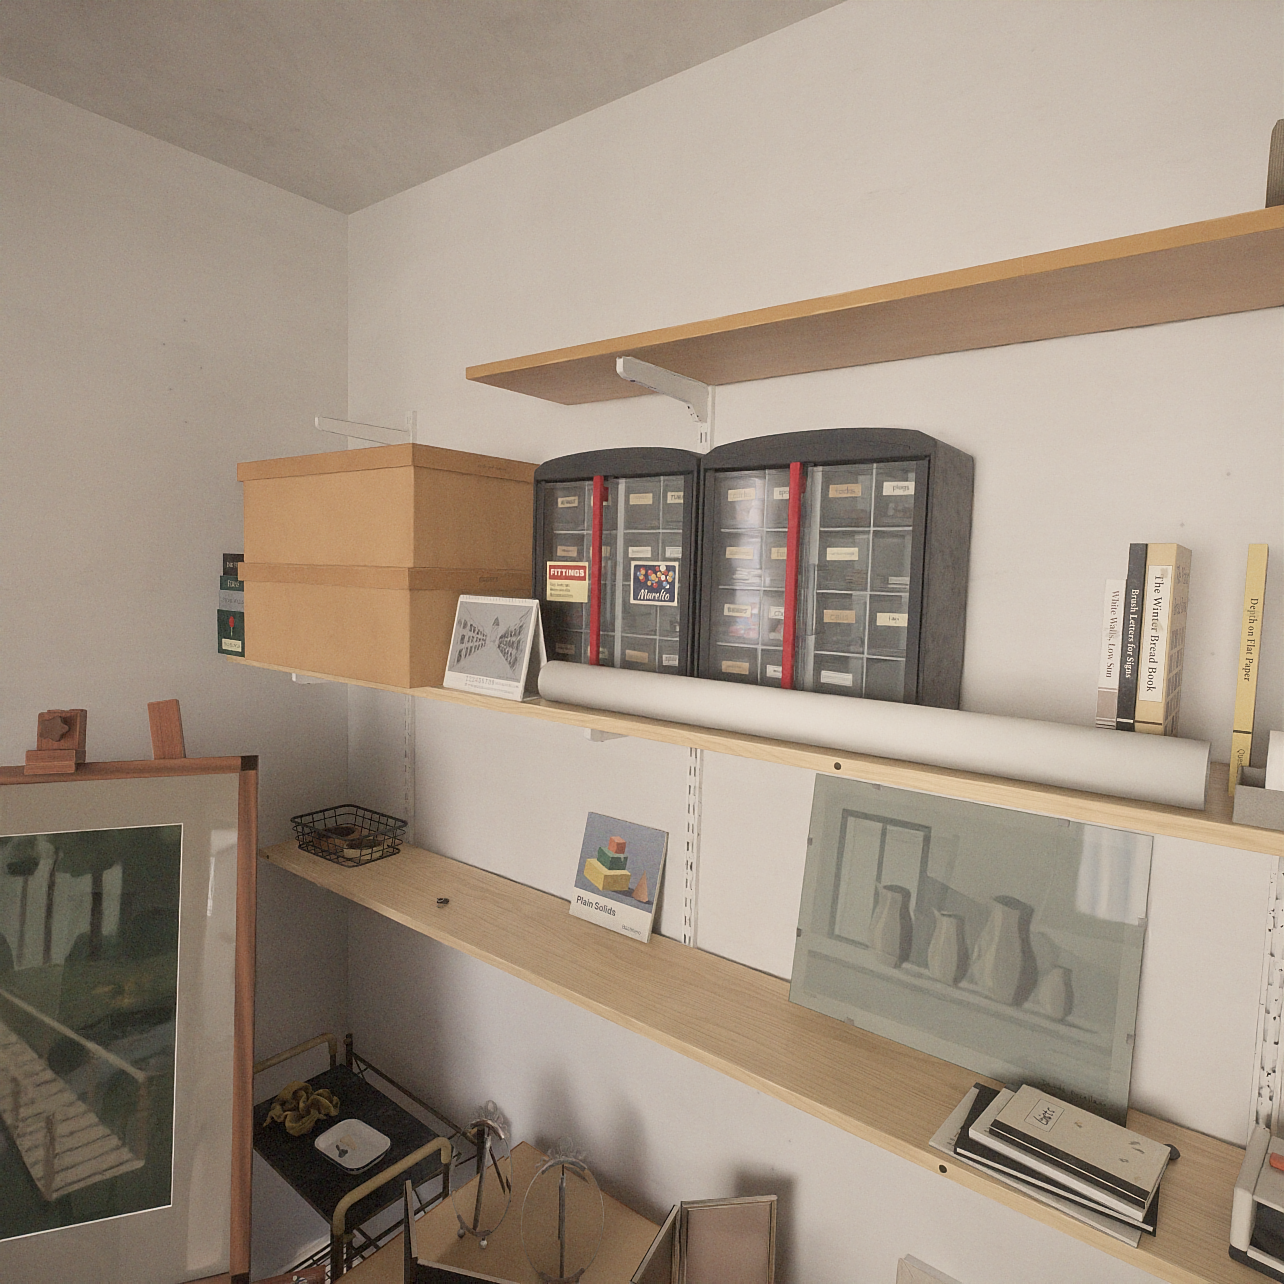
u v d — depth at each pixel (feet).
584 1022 5.061
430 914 4.802
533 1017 5.341
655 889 4.534
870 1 3.685
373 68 4.363
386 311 5.971
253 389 5.737
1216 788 2.592
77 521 4.954
